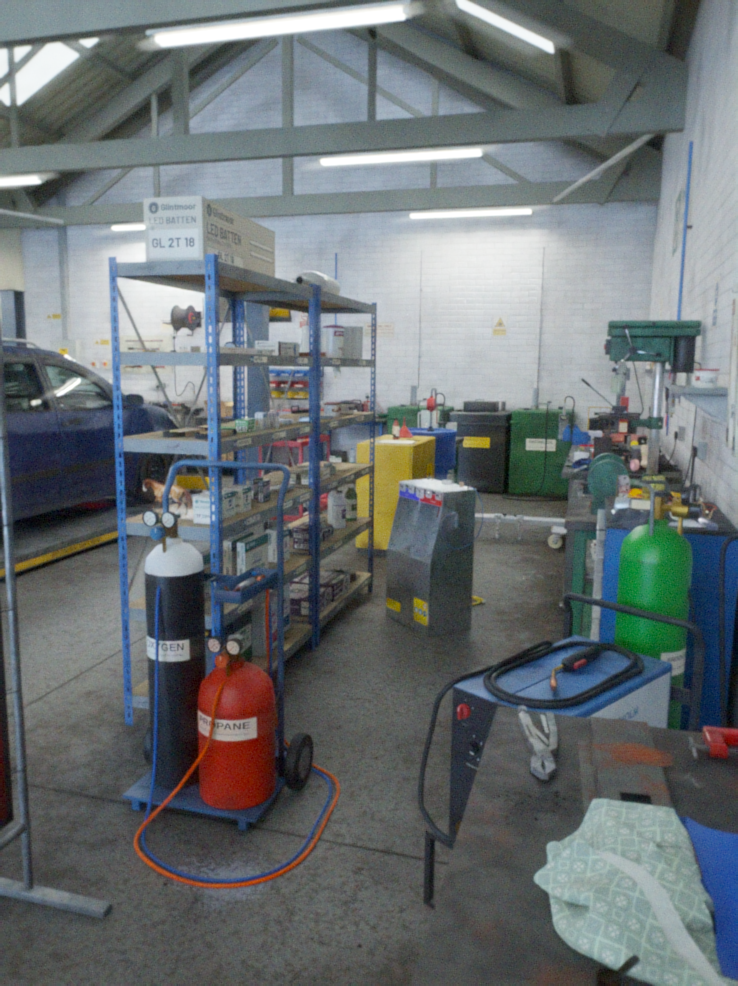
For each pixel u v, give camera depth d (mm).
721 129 4090
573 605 3643
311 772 2972
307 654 4186
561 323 9862
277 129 7200
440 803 2772
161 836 2557
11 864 2405
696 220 5020
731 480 3185
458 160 9926
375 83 6936
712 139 4441
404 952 2064
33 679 3809
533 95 9053
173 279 3503
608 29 6326
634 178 8872
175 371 11456
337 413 4635
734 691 2867
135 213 10662
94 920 2168
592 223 9594
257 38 10340
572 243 9690
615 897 848
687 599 2250
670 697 2165
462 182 9951
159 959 2029
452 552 4490
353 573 5105
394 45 6845
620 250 9549
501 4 6521
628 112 6372
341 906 2237
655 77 6271
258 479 3791
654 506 2277
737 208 3428
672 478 4755
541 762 1218
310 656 4158
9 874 2358
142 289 11415
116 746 3154
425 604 4478
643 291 9543
